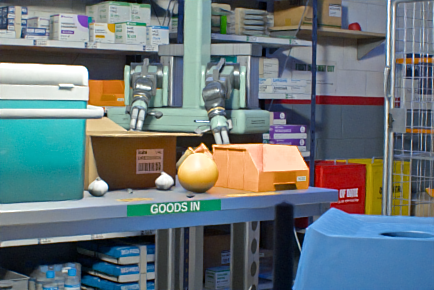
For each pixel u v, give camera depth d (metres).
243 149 2.772
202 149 3.240
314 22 5.381
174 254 4.066
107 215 2.339
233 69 3.651
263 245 5.843
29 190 2.344
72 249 5.025
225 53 3.904
